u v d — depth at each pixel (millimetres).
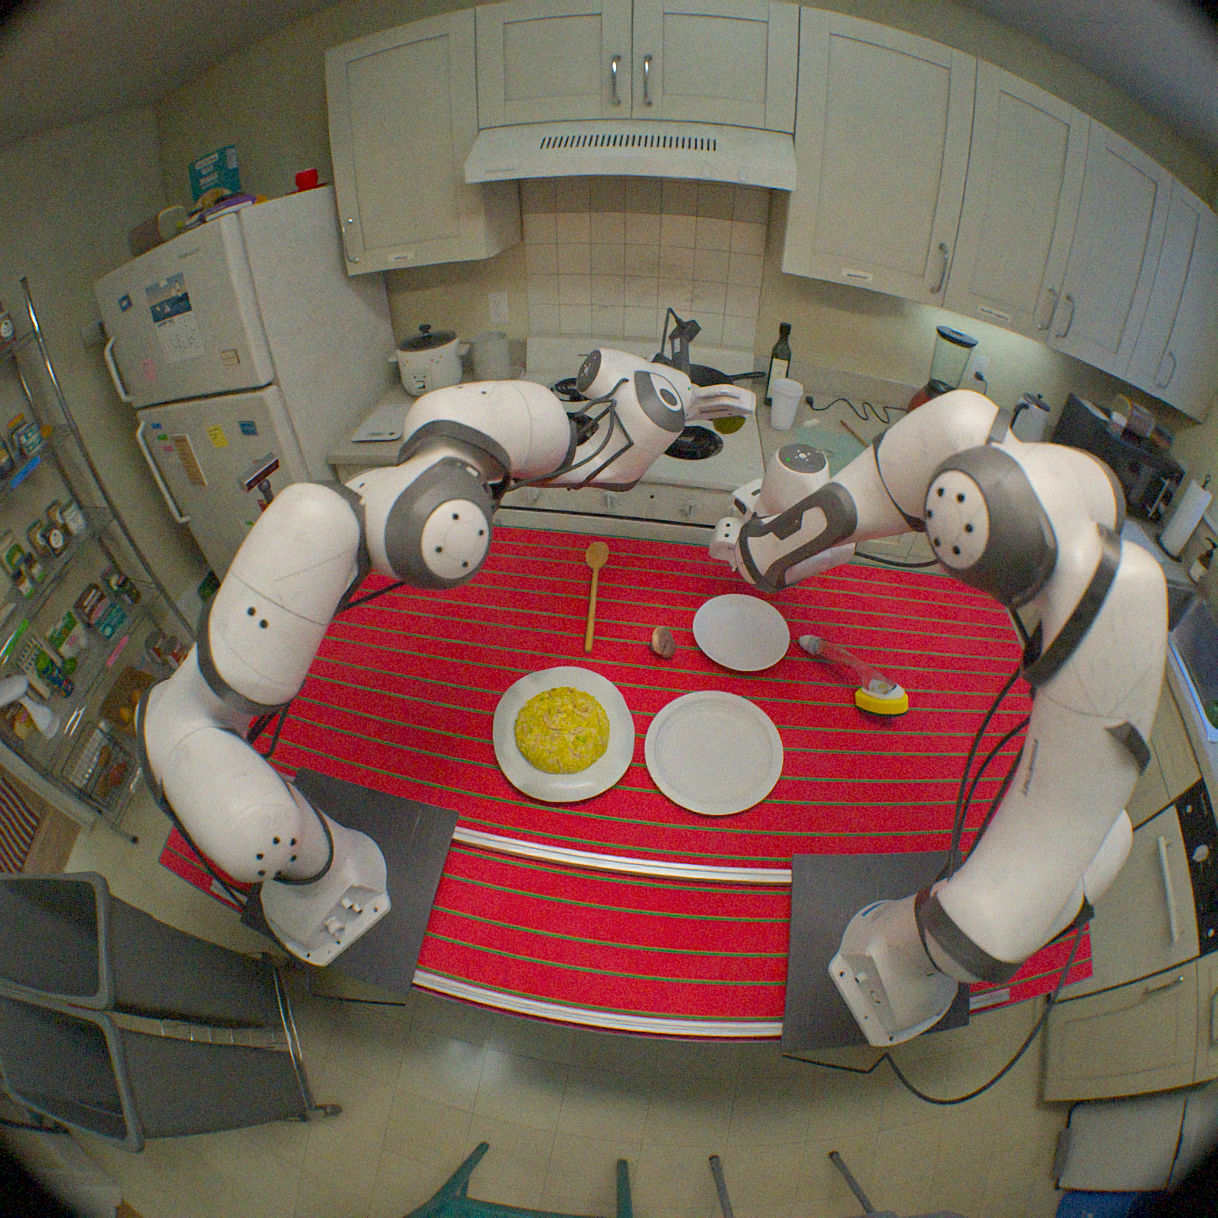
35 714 928
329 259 1198
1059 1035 693
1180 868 570
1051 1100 589
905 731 811
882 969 451
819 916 582
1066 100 620
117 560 1516
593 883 657
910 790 731
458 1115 848
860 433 1448
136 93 666
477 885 648
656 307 1544
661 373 769
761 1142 780
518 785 741
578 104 880
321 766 764
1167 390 950
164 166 1102
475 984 542
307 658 412
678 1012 520
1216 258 542
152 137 956
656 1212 627
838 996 495
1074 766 244
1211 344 748
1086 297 888
